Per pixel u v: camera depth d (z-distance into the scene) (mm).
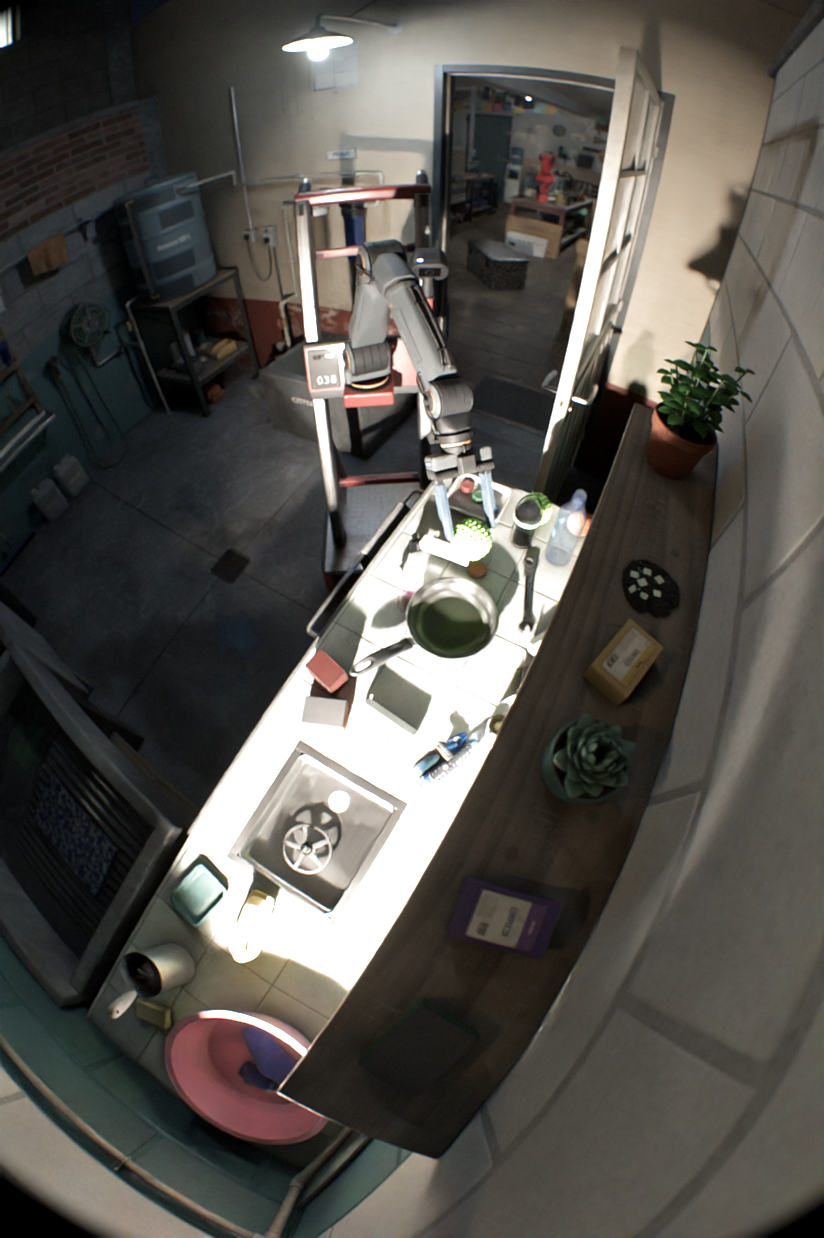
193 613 1991
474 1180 141
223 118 1362
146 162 1555
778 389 471
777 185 531
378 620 1036
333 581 1945
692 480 686
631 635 497
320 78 1104
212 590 2058
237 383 2993
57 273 1577
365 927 697
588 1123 137
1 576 2084
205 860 741
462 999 323
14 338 1557
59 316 1774
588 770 364
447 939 359
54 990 460
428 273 1080
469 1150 190
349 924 699
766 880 184
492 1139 189
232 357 2708
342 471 2020
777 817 210
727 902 207
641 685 500
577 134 5256
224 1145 329
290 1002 599
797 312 422
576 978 323
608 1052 192
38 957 513
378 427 2479
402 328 813
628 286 1545
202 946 642
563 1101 178
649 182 1109
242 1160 304
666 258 1348
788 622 307
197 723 1720
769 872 186
